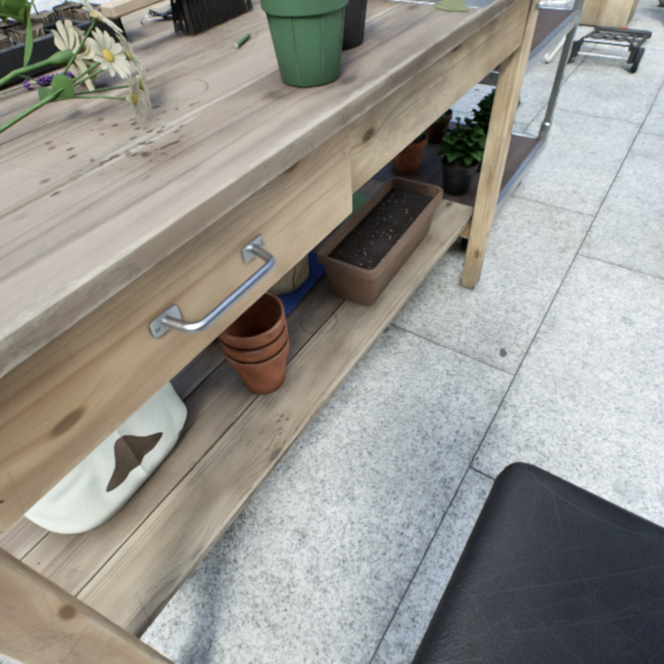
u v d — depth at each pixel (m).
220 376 1.033
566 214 1.818
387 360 1.375
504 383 1.296
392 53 0.606
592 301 1.490
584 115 2.389
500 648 0.138
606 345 1.365
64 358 0.352
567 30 1.501
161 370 0.444
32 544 0.806
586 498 0.168
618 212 1.806
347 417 1.250
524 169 1.735
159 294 0.407
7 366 0.301
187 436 0.934
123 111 0.526
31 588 0.426
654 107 2.405
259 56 0.629
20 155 0.465
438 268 1.643
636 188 1.911
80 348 0.360
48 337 0.318
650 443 1.149
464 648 0.139
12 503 0.361
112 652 0.573
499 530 0.162
